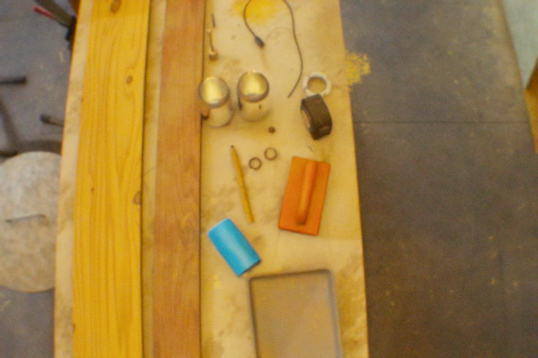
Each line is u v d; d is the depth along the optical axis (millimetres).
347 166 989
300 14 1078
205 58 1046
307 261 940
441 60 2019
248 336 902
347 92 1031
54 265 1269
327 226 958
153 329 884
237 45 1055
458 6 2095
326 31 1068
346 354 896
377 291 1771
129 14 1052
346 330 907
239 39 1059
